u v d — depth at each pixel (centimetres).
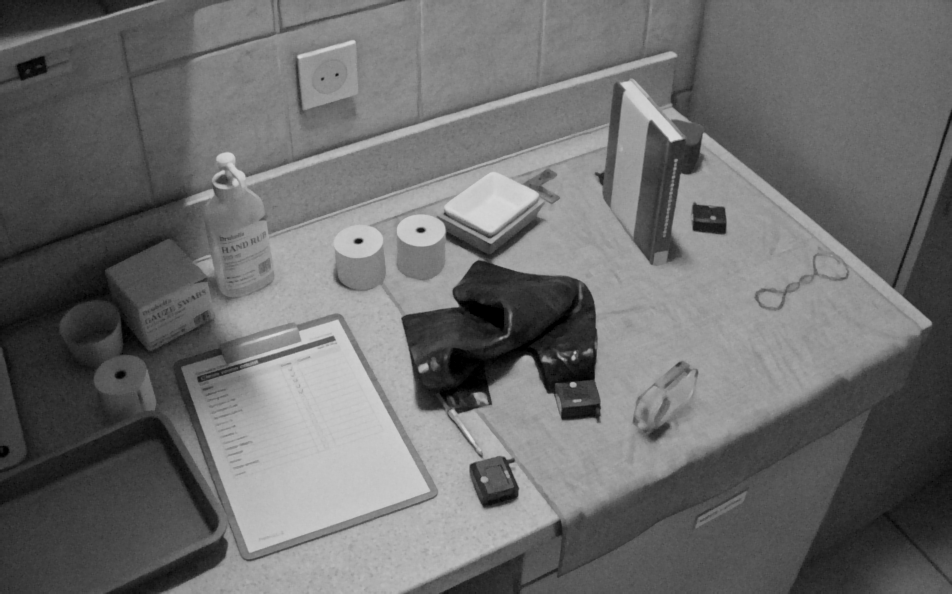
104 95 123.2
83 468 115.8
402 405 125.1
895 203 143.9
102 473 115.9
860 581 208.0
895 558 212.0
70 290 135.2
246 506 113.1
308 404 124.3
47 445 118.9
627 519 119.8
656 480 118.2
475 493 115.8
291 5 129.3
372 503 113.9
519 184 149.0
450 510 114.0
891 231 146.5
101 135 126.4
